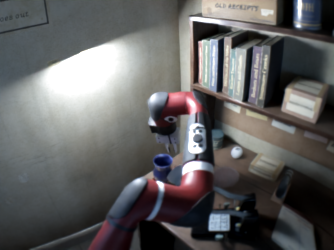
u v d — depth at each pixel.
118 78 1.145
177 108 0.788
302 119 0.615
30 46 0.898
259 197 0.698
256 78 0.776
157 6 1.210
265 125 0.912
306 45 0.713
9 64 0.863
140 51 1.193
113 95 1.144
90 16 1.017
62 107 1.008
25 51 0.890
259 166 0.827
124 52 1.141
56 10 0.934
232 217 0.625
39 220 1.013
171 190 0.465
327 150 0.629
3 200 0.895
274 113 0.704
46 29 0.923
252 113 0.973
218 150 1.070
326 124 0.541
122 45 1.129
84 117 1.075
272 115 0.704
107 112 1.141
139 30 1.170
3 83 0.859
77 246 1.153
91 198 1.177
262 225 0.577
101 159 1.168
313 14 0.561
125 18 1.115
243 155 0.985
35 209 0.994
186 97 0.787
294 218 0.569
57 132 1.011
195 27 0.985
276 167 0.778
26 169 0.949
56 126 1.004
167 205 0.432
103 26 1.059
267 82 0.733
